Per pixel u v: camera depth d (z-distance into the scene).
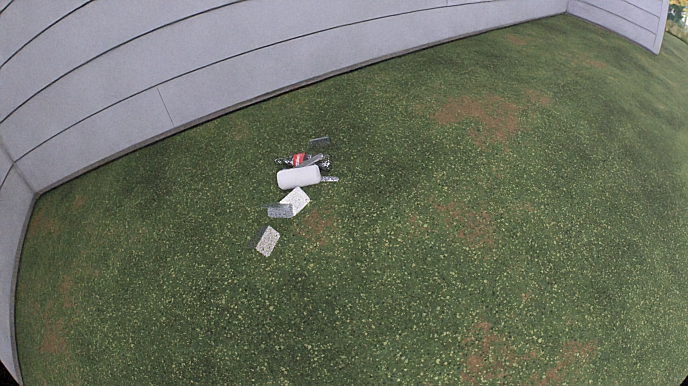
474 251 0.509
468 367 0.297
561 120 0.844
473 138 0.825
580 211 0.515
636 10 1.533
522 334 0.320
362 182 0.723
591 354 0.205
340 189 0.708
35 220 0.502
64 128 0.648
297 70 1.142
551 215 0.535
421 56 1.402
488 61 1.312
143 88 0.816
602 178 0.578
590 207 0.514
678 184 0.410
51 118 0.595
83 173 0.781
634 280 0.284
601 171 0.601
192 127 1.016
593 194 0.544
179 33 0.815
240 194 0.710
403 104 1.026
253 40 0.979
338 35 1.166
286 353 0.357
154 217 0.628
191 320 0.393
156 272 0.480
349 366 0.335
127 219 0.610
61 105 0.615
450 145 0.810
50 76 0.542
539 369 0.240
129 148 0.897
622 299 0.266
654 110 0.786
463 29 1.565
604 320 0.254
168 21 0.766
